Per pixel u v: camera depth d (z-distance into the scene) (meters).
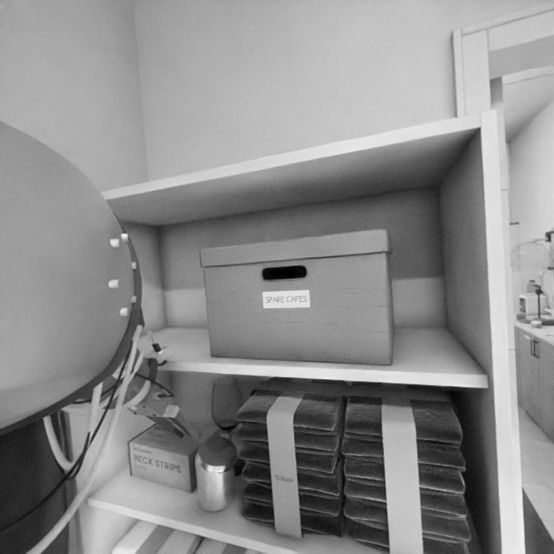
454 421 0.503
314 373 0.508
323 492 0.556
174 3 0.948
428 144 0.442
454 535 0.481
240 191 0.627
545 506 1.909
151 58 0.989
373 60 0.766
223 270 0.592
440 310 0.729
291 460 0.551
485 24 0.668
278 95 0.854
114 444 0.791
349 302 0.507
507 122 3.322
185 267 0.966
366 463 0.530
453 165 0.557
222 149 0.922
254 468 0.598
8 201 0.084
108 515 0.763
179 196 0.629
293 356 0.549
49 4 0.740
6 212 0.083
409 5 0.732
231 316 0.592
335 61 0.797
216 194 0.636
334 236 0.504
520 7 0.661
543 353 2.487
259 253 0.556
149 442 0.766
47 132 0.718
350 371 0.488
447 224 0.643
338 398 0.632
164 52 0.971
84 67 0.819
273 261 0.552
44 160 0.101
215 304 0.604
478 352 0.468
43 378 0.094
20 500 0.549
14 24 0.665
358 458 0.532
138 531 0.775
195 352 0.663
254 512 0.594
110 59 0.902
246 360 0.577
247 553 0.691
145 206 0.696
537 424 2.799
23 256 0.084
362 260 0.495
